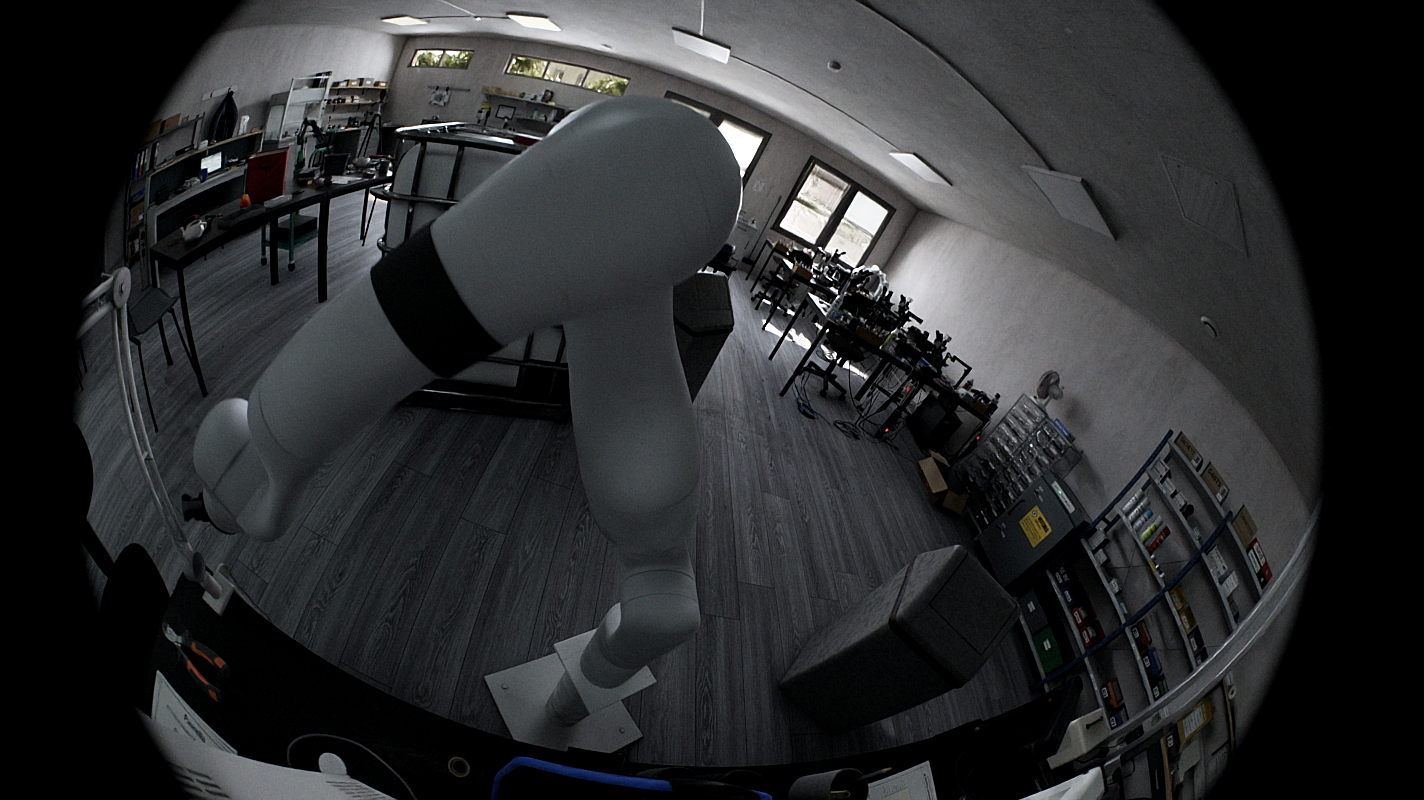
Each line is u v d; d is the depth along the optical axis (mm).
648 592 402
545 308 143
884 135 3016
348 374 126
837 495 2432
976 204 3170
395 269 112
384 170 1715
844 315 2984
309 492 964
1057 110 826
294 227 1520
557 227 122
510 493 1455
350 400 135
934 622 879
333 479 1062
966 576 895
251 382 1027
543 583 1244
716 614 1444
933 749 517
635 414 242
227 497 115
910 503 2790
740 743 1053
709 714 1108
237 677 160
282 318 1369
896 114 2302
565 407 1830
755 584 1636
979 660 807
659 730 1006
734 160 133
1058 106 793
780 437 2667
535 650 1052
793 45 1926
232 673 157
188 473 570
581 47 3763
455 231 112
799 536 1990
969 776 467
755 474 2236
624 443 244
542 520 1435
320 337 117
